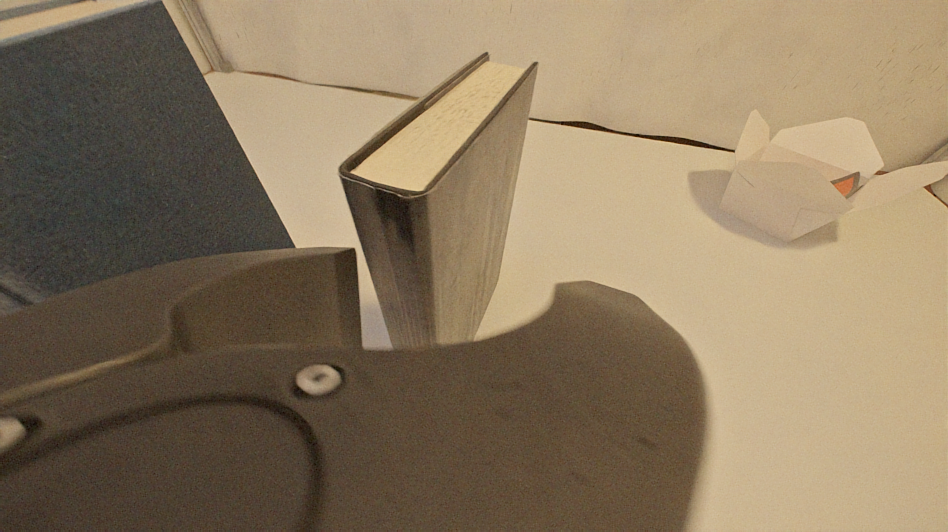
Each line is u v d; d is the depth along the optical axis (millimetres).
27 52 122
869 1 421
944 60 449
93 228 144
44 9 153
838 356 311
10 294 120
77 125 137
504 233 278
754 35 482
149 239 170
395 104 652
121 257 156
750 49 494
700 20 478
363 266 359
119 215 155
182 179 188
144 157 166
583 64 562
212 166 210
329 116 602
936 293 372
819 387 289
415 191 98
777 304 350
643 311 66
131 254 161
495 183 178
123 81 155
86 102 140
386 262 129
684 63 520
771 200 405
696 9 469
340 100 652
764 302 351
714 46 501
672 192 486
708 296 353
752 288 364
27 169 122
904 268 398
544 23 527
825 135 437
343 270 99
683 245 407
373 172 110
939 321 345
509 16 538
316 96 659
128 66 157
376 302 327
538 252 387
